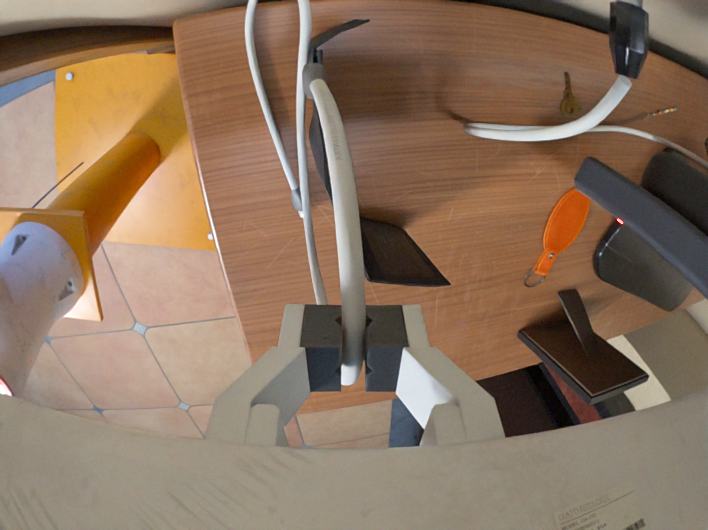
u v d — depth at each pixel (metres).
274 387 0.077
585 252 0.394
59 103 0.650
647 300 0.466
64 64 0.258
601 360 0.367
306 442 1.661
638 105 0.287
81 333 1.073
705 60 0.223
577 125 0.130
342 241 0.085
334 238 0.325
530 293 0.414
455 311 0.405
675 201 0.181
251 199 0.290
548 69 0.259
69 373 1.173
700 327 0.816
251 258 0.321
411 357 0.082
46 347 1.077
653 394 0.718
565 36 0.241
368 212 0.316
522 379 1.233
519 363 0.497
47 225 0.368
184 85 0.227
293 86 0.244
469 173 0.309
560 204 0.341
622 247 0.380
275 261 0.327
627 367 0.348
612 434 0.052
